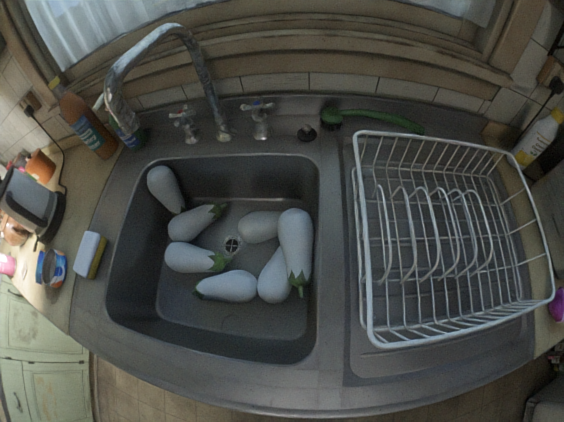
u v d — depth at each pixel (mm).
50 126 421
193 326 430
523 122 388
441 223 357
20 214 219
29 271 299
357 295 310
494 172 401
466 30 276
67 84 345
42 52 201
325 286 313
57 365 487
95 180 433
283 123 475
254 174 494
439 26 291
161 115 471
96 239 318
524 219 338
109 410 676
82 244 311
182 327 404
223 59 356
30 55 167
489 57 278
